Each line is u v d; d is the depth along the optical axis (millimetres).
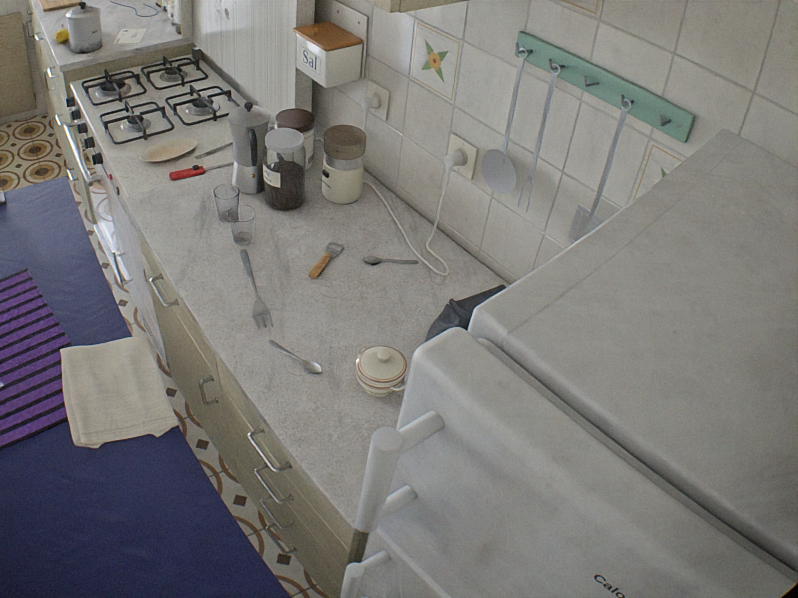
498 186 1168
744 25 712
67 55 2166
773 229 519
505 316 432
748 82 724
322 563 1021
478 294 1207
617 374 373
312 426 899
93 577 667
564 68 1001
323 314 1143
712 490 267
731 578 200
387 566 581
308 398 954
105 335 1202
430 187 1412
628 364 380
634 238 517
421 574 510
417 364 405
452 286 1230
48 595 602
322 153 1675
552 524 310
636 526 258
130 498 842
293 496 990
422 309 1167
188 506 851
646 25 856
